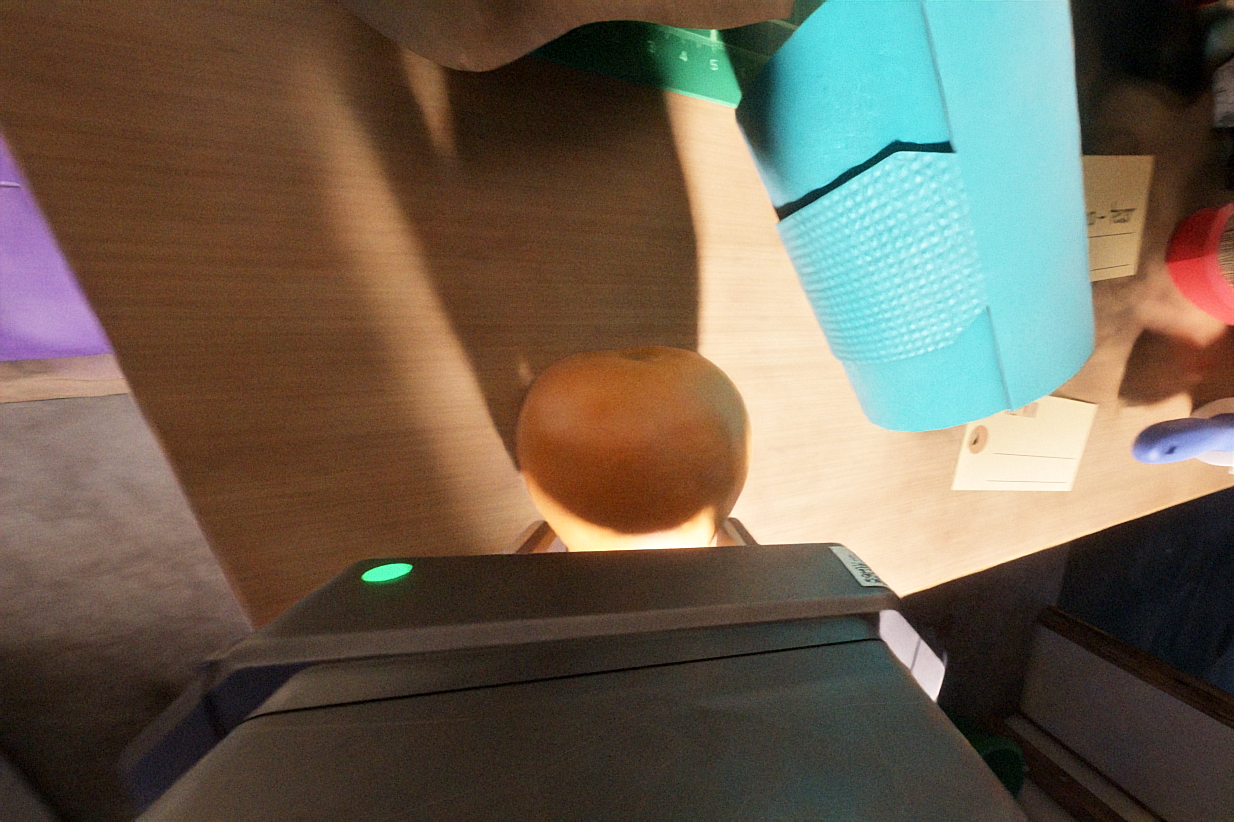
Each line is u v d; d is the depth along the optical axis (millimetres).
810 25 88
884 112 94
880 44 87
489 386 133
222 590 714
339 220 109
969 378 128
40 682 654
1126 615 2335
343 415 121
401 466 130
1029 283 112
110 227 95
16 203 408
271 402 114
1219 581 2825
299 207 106
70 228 93
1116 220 233
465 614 57
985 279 110
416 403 127
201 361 106
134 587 668
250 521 119
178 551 678
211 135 97
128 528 648
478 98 114
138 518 649
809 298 146
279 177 103
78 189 92
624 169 132
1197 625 2887
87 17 86
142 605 678
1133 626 2420
